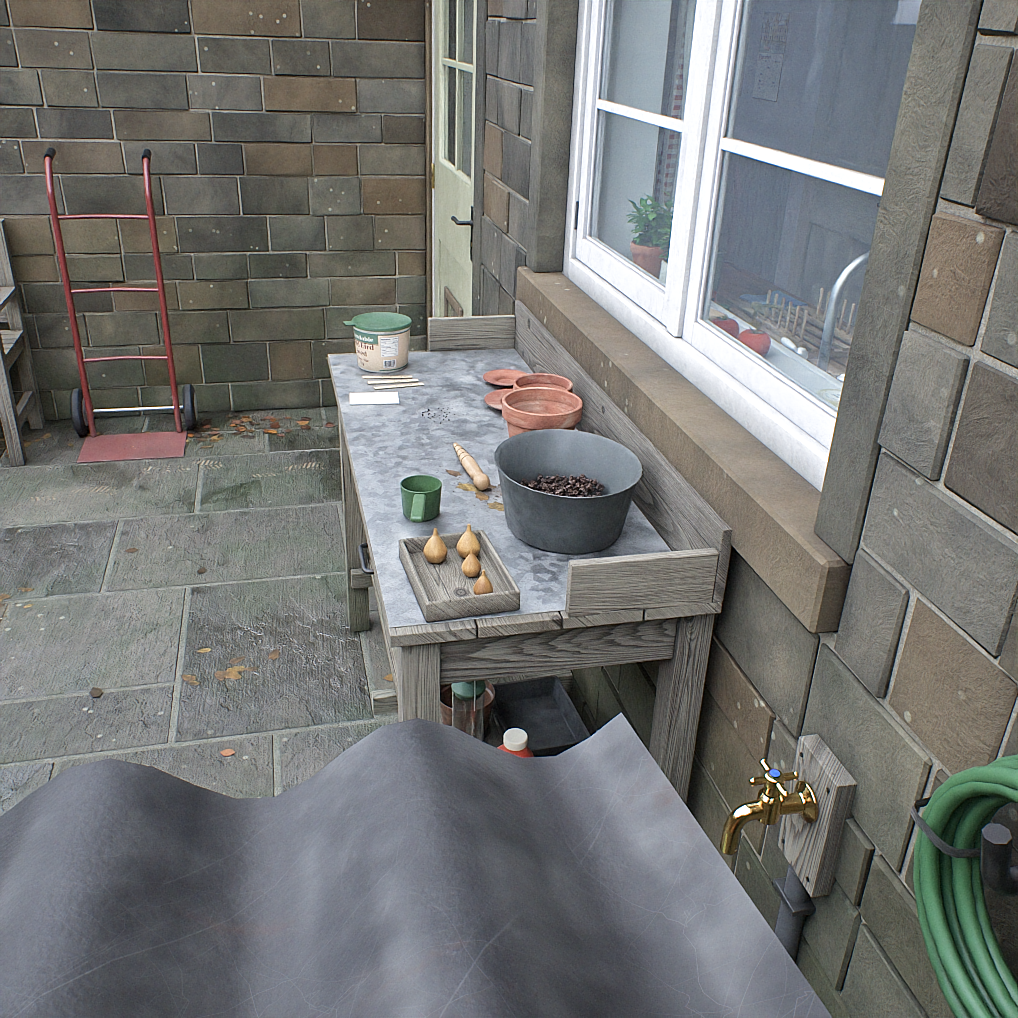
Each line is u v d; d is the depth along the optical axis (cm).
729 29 166.0
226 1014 18.5
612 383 198.1
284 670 275.4
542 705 226.4
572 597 148.3
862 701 123.3
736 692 158.7
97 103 383.4
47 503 362.3
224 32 382.6
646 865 22.2
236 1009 18.6
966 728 105.1
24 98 377.3
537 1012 16.7
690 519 161.0
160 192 402.4
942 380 103.7
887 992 122.8
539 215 254.8
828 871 132.7
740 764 160.4
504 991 16.9
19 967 17.6
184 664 276.4
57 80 377.1
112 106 384.8
